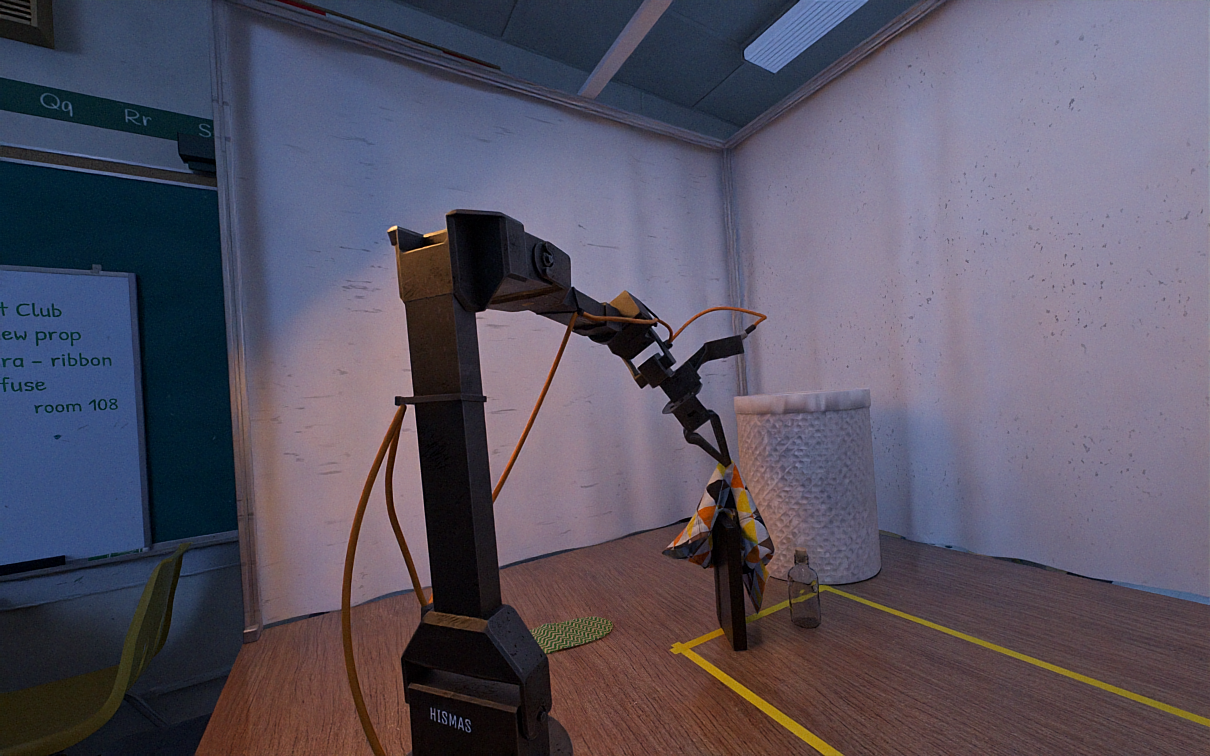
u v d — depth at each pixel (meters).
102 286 1.483
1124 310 0.672
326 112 0.817
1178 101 0.621
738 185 1.289
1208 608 0.600
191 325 1.604
